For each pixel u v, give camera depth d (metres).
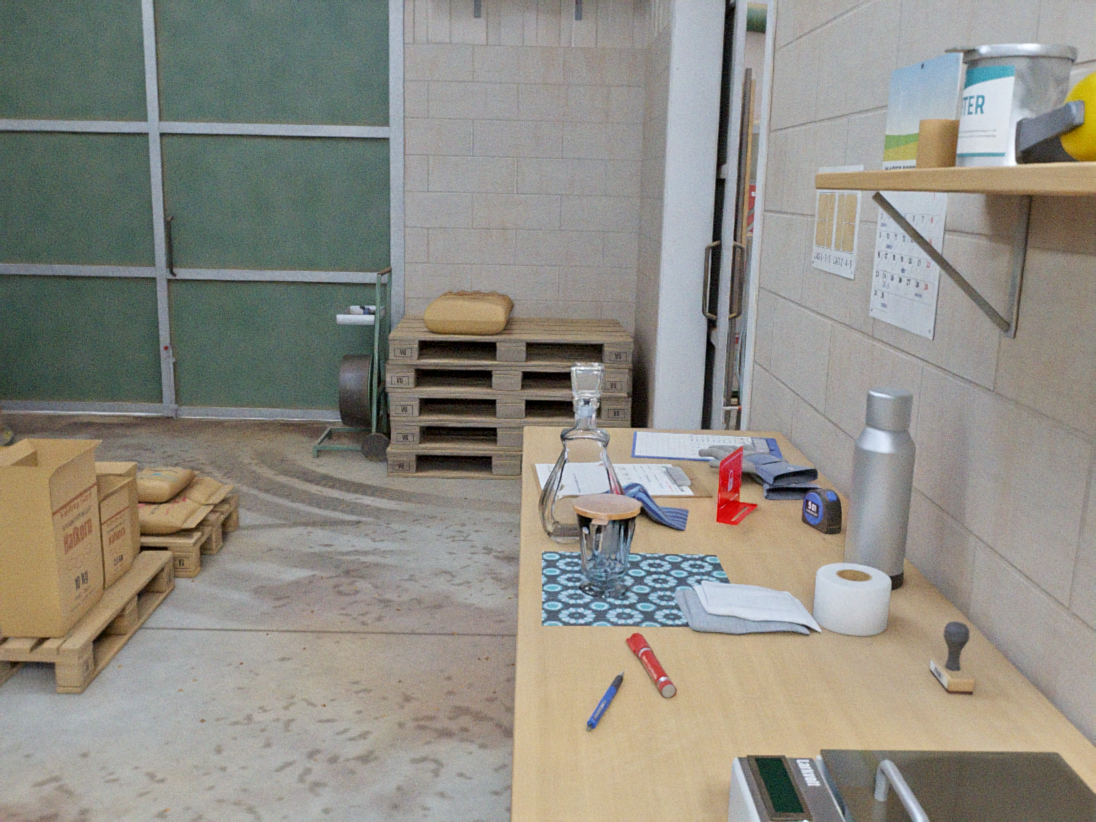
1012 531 1.296
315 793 2.507
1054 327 1.202
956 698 1.166
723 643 1.295
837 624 1.328
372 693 3.006
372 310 5.587
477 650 3.301
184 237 6.141
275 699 2.957
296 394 6.351
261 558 4.053
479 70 5.700
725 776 1.001
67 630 3.013
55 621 2.963
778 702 1.148
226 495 4.365
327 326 6.263
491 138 5.779
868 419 1.456
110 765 2.602
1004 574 1.315
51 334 6.328
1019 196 1.295
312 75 5.952
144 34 5.864
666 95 4.781
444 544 4.261
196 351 6.288
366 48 5.923
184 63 5.930
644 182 5.645
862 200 1.914
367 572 3.936
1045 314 1.224
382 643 3.334
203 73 5.943
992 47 1.030
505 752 2.711
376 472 5.288
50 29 5.949
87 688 2.990
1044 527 1.216
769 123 2.674
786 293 2.470
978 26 1.424
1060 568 1.177
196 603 3.609
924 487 1.587
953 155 1.261
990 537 1.357
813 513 1.734
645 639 1.264
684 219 4.690
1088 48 1.138
